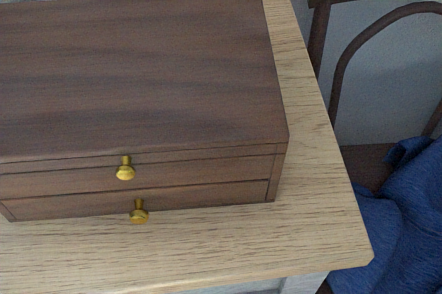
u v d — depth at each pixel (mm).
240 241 373
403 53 922
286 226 380
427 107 1099
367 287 741
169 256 368
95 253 370
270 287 488
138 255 368
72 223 383
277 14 511
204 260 366
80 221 384
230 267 362
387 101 1056
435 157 824
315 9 705
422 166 818
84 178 332
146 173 333
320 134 427
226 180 351
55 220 385
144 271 361
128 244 373
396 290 798
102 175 330
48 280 359
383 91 1021
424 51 925
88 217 386
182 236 376
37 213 371
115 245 373
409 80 1000
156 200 368
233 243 373
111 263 365
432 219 814
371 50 902
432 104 1091
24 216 373
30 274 361
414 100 1067
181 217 385
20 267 364
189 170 334
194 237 376
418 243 823
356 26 842
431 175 827
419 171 815
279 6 517
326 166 409
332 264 367
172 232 378
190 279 358
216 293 480
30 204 357
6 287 356
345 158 954
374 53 911
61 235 378
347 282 738
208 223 382
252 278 371
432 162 822
